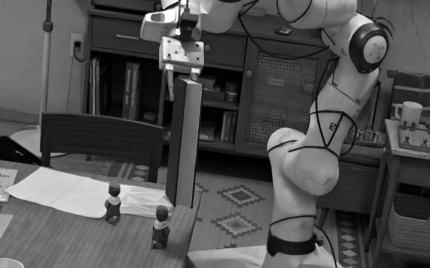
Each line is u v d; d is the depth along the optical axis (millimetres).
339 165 4245
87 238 2358
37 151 4766
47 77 4788
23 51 5048
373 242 4320
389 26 4836
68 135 3018
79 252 2287
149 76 5006
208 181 4737
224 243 4137
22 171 2681
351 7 2305
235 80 4972
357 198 4281
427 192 4218
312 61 4490
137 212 2521
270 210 4508
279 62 4505
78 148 3038
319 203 4308
